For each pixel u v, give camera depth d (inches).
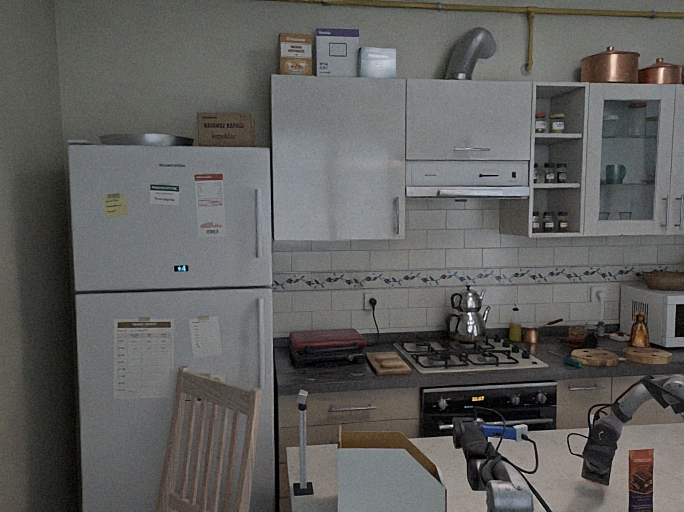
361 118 100.04
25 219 87.00
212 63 107.68
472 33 106.94
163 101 106.86
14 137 83.86
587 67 111.97
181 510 79.67
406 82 100.86
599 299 123.72
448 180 104.09
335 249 114.47
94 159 79.96
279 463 92.98
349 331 107.01
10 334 81.13
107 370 82.67
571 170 111.14
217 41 107.50
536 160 118.97
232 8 107.44
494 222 119.44
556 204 116.75
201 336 84.35
